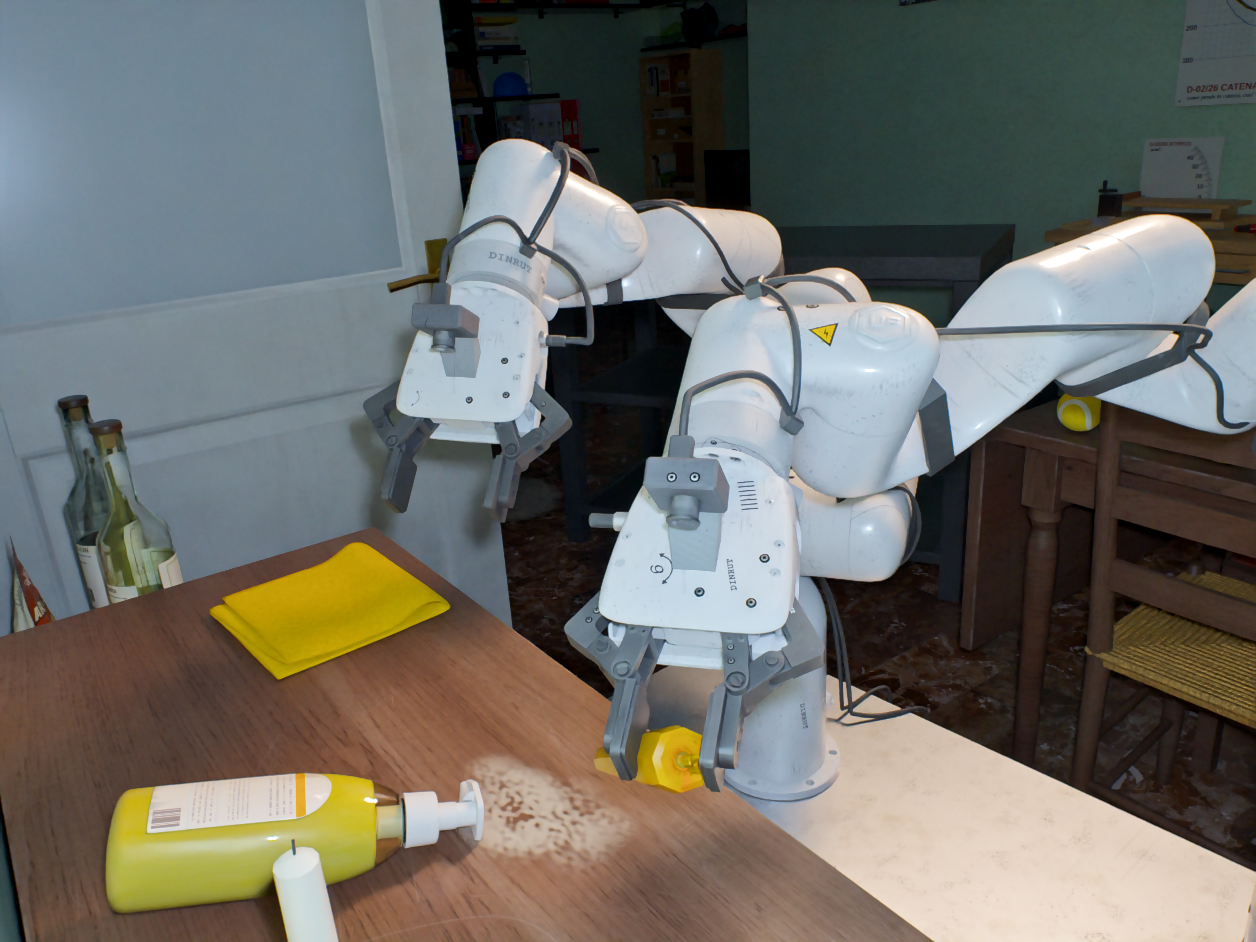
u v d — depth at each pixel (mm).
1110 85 3520
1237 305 716
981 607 1735
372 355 1710
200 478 1606
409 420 715
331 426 1706
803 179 4817
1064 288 637
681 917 567
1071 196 3740
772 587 493
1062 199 3772
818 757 962
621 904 579
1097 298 642
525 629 2599
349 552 1036
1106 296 644
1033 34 3702
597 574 2882
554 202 729
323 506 1735
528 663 844
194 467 1596
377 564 1001
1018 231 3955
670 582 505
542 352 746
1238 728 2007
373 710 791
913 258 2331
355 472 1751
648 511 540
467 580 1934
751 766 961
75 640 940
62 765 749
